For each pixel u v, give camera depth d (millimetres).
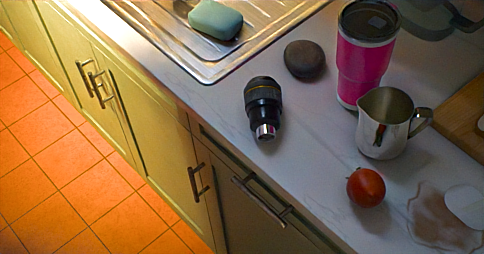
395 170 859
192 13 1068
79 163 2023
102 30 1098
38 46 1915
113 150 2050
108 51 1265
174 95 991
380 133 812
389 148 836
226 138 917
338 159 878
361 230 801
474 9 1070
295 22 1072
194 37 1074
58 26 1526
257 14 1104
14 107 2209
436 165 860
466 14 1063
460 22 969
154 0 1145
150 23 1097
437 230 793
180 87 991
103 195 1934
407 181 846
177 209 1684
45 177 1995
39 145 2085
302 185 853
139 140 1575
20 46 2153
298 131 916
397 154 858
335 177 858
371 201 769
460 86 954
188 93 982
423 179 846
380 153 847
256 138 912
